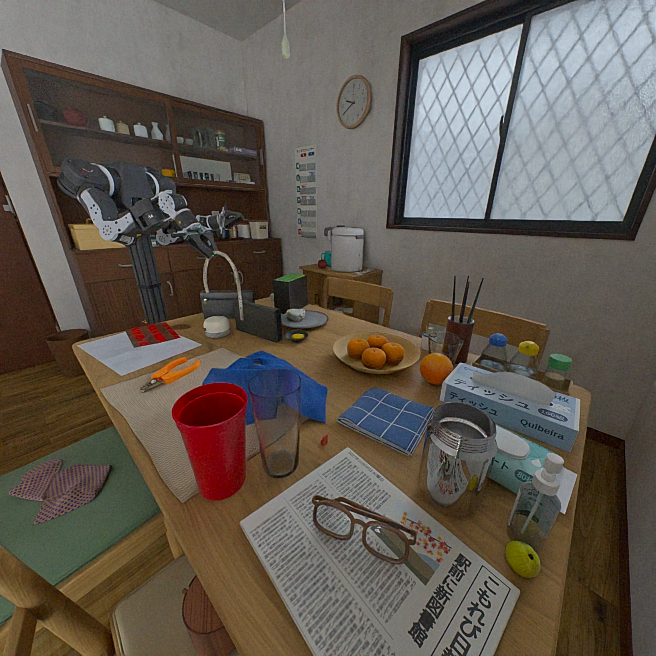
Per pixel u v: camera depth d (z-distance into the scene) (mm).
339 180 2138
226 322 935
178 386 672
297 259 2694
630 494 1105
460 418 419
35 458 1348
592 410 1472
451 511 385
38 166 1693
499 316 950
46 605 404
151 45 2030
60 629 425
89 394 1813
